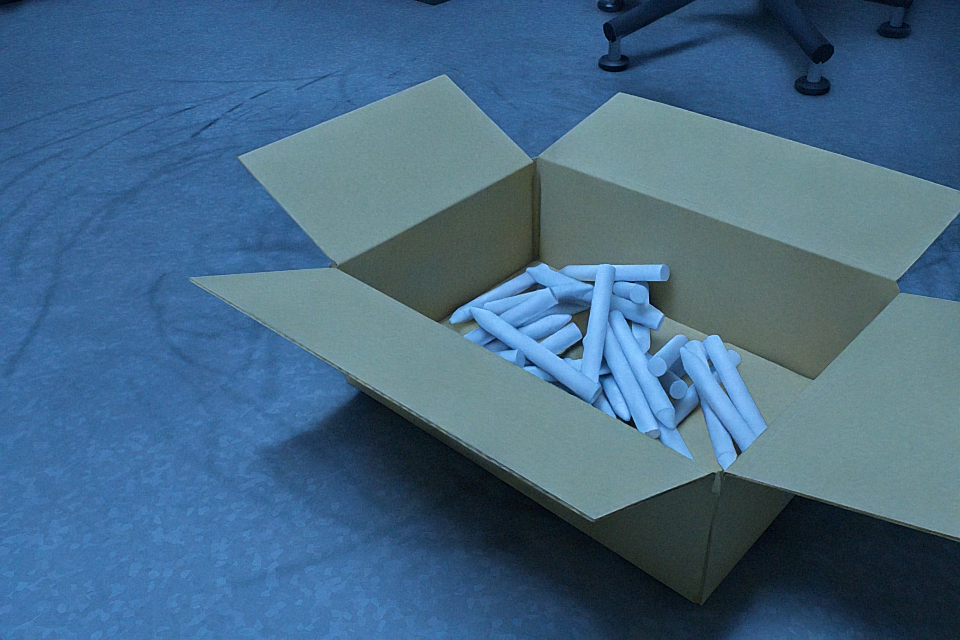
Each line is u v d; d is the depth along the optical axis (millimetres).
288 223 895
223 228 891
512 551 555
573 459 428
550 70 1209
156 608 530
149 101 1163
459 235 724
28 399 688
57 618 527
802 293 643
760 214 661
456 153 736
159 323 763
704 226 676
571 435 456
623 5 1403
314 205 657
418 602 527
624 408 615
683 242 696
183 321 764
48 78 1239
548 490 390
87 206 936
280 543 566
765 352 689
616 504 394
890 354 528
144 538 573
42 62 1291
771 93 1120
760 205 668
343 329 520
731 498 482
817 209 655
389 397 445
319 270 615
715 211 671
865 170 676
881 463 440
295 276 591
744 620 510
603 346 633
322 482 607
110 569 554
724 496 471
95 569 554
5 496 607
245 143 1051
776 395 654
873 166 678
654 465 448
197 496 600
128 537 574
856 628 504
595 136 767
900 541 552
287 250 853
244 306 517
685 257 701
